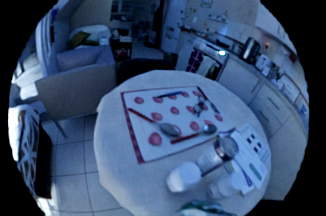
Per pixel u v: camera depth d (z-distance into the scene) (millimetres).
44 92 579
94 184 778
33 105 936
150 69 780
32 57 827
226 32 1414
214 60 1148
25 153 396
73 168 813
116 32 1762
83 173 815
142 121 352
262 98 793
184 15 2165
